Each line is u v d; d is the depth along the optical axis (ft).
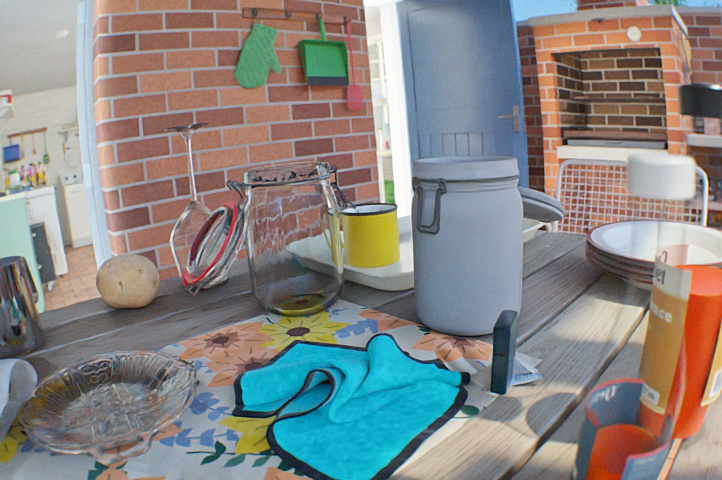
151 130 5.261
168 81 5.306
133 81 4.988
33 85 14.116
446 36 10.156
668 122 7.041
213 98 5.771
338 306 1.745
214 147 5.886
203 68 5.601
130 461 0.836
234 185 1.527
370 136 7.692
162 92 5.277
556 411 0.936
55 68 12.778
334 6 6.857
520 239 1.360
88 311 1.831
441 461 0.834
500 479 0.770
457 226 1.291
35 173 12.738
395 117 12.178
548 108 9.031
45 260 10.211
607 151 8.177
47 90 15.776
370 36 14.527
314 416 1.021
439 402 1.024
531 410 0.960
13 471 0.714
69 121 16.775
